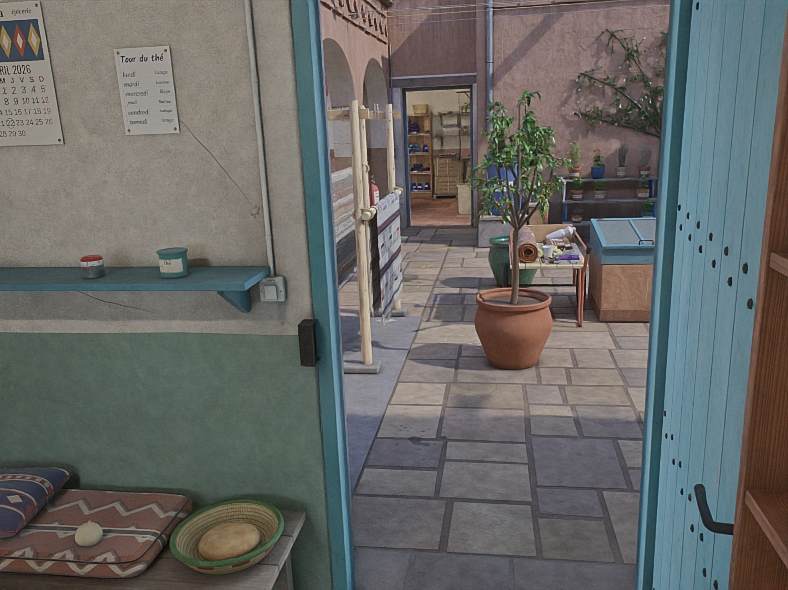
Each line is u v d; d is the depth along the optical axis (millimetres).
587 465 3229
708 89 1424
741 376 1077
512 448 3424
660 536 1947
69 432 2327
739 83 1153
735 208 1151
